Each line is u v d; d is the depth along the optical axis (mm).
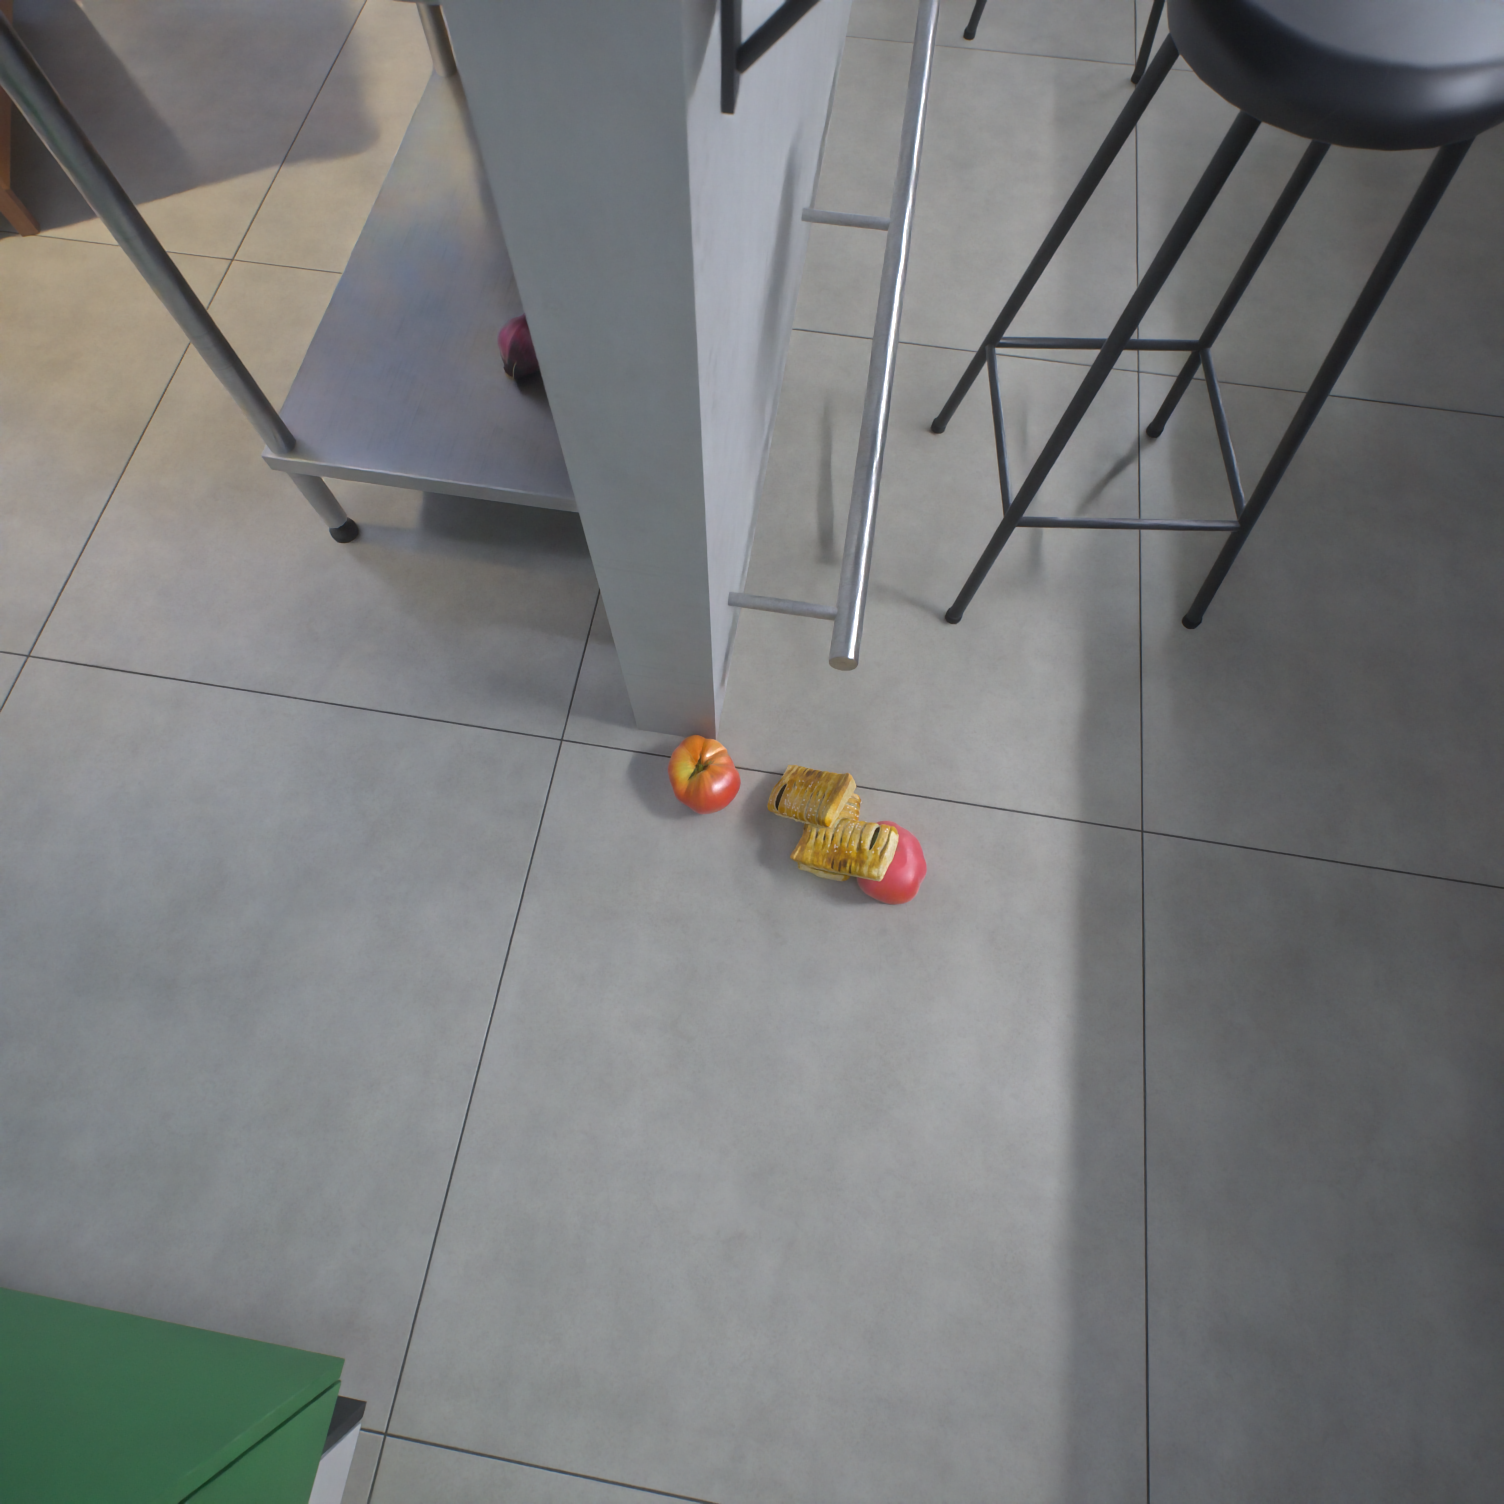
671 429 632
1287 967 1097
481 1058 1063
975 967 1098
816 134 1357
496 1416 929
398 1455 917
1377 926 1115
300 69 1749
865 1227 992
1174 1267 977
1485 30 636
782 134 866
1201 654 1259
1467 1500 899
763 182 770
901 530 1339
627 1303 966
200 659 1262
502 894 1135
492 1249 986
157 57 1765
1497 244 1558
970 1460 913
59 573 1317
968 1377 940
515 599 1297
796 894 1133
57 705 1236
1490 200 1599
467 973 1098
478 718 1226
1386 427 1408
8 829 1169
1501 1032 1067
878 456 1123
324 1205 1003
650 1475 909
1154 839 1158
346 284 1259
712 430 686
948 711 1228
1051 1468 910
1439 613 1282
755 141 678
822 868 1092
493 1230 993
